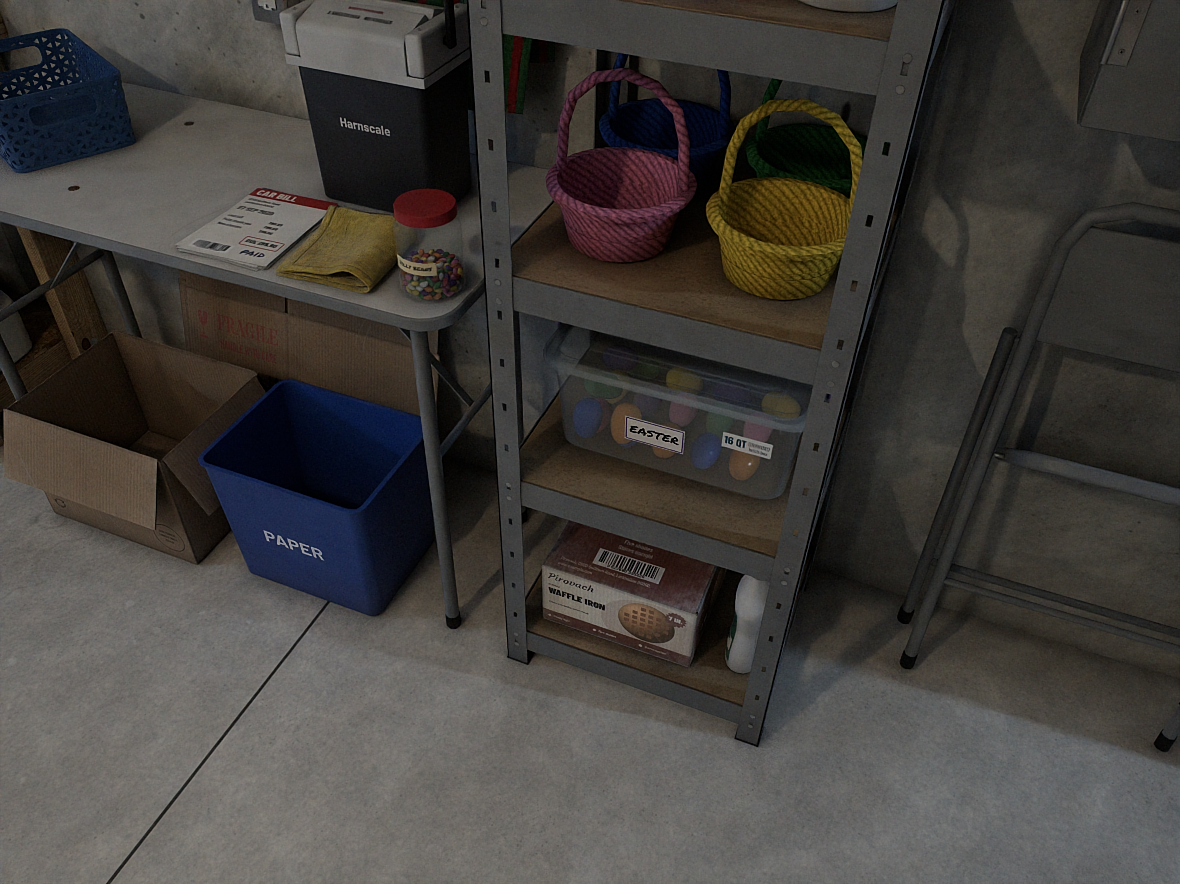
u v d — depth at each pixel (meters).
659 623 1.555
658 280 1.179
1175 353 1.250
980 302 1.420
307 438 1.896
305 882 1.409
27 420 1.755
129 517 1.731
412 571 1.861
